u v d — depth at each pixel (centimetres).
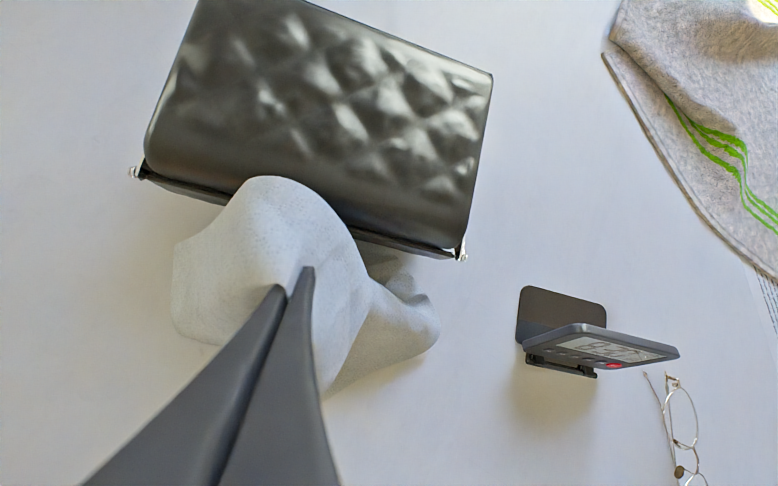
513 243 26.8
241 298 11.4
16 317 17.6
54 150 19.7
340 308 12.1
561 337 20.5
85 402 17.6
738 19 36.5
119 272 19.2
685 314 30.0
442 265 24.7
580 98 32.4
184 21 23.5
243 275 10.0
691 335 29.6
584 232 29.0
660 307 29.4
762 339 31.9
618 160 32.0
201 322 16.3
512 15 32.5
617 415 25.9
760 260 33.6
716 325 30.7
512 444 23.2
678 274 30.8
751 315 32.2
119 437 17.6
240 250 10.5
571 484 23.7
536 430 23.9
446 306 24.1
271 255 9.0
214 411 5.3
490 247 26.1
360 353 19.9
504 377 24.1
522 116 30.0
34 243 18.5
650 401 27.0
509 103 29.9
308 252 10.0
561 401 24.9
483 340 24.3
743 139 32.5
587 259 28.4
